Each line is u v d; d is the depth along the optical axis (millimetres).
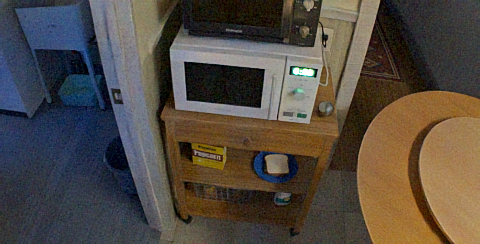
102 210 1873
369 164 1221
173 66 1141
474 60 2045
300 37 1079
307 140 1283
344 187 2066
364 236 1824
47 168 2048
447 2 2444
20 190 1903
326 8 1352
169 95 1352
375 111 2571
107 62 1066
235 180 1558
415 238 1000
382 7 3954
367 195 1124
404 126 1370
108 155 1894
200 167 1601
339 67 1566
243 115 1259
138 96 1154
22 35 2064
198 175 1568
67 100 2432
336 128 1262
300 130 1248
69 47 2063
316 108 1334
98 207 1884
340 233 1840
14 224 1727
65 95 2384
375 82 2832
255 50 1105
